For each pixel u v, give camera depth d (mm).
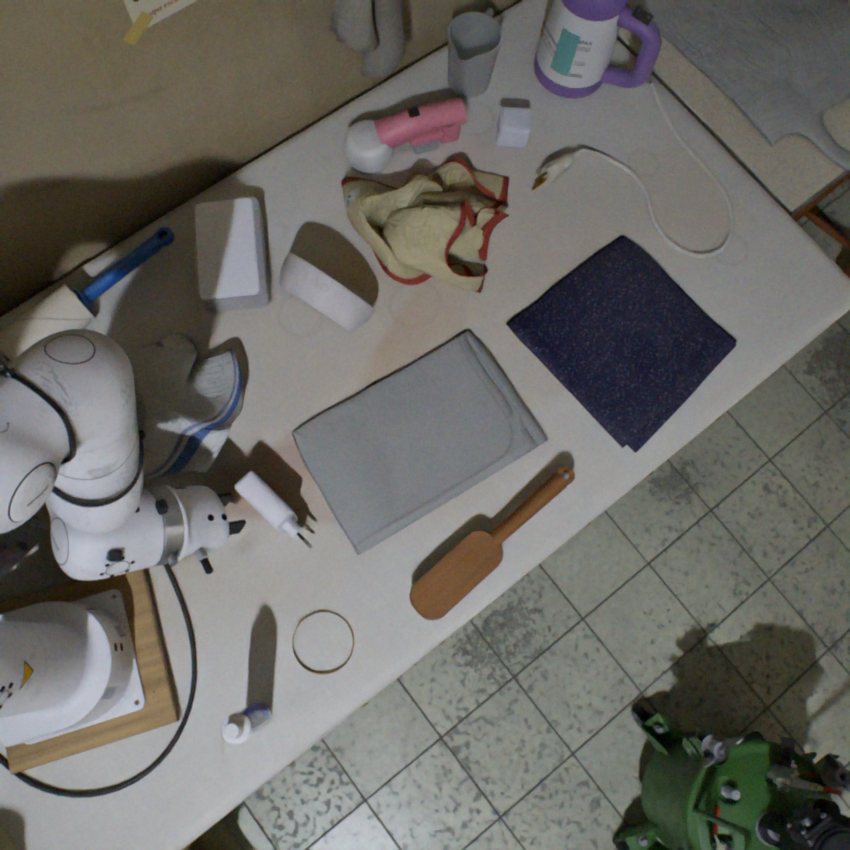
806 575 1758
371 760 1600
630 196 1033
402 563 884
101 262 965
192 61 835
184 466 869
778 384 1883
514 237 1006
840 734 1666
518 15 1106
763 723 1664
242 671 843
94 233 959
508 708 1644
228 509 890
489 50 1086
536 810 1592
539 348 947
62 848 784
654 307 980
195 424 845
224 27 825
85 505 598
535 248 1003
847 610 1741
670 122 1050
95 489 598
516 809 1591
